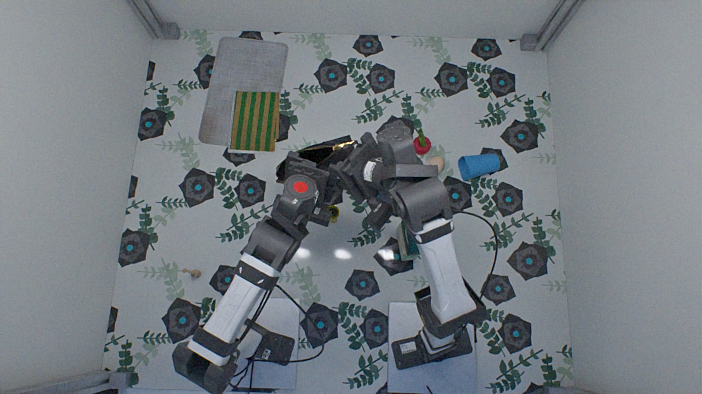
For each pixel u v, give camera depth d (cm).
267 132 136.4
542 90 142.2
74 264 107.8
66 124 103.1
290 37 146.3
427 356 111.1
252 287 80.6
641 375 94.1
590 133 117.2
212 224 131.2
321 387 120.6
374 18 138.6
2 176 84.5
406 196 72.9
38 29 92.9
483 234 130.9
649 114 94.3
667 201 88.1
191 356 78.0
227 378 83.0
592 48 117.6
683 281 83.3
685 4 85.1
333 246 129.8
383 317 125.1
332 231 130.9
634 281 97.4
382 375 121.4
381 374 121.4
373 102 140.8
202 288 126.7
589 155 117.3
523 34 143.8
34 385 93.3
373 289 126.9
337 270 128.1
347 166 85.2
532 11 133.1
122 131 128.5
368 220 91.0
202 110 139.9
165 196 133.1
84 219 111.3
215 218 131.6
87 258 113.2
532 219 132.0
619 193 103.8
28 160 91.2
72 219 106.5
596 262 112.4
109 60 120.4
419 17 137.4
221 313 79.4
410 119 139.5
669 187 87.7
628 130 101.2
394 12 135.6
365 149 86.0
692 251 81.3
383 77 143.0
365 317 125.0
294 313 124.1
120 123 127.2
